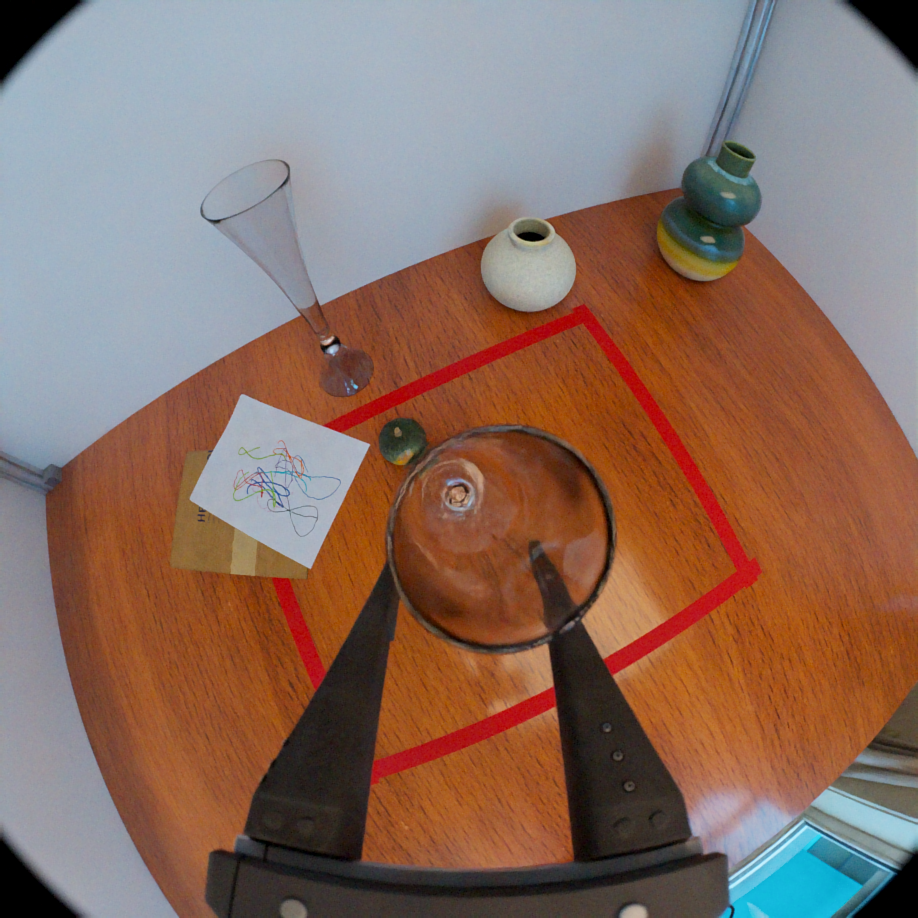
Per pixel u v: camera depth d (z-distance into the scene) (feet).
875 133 1.144
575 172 2.342
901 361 1.795
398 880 0.211
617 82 1.729
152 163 1.177
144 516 2.089
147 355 2.048
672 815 0.220
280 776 0.263
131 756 1.578
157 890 1.198
